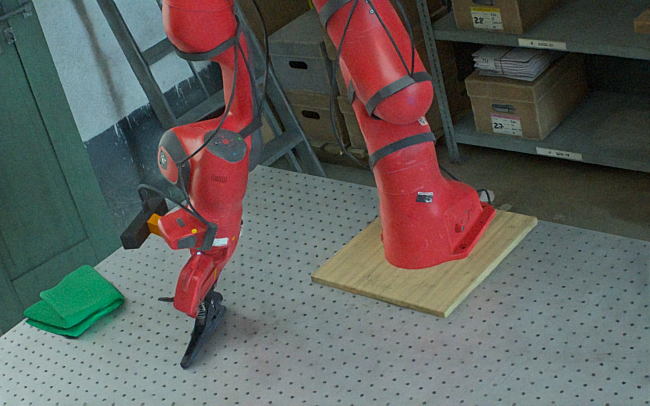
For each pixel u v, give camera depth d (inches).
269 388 67.37
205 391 68.43
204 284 69.58
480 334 66.82
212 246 68.58
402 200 71.73
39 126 130.22
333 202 85.56
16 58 125.94
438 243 72.97
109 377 72.17
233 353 71.31
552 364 62.67
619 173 136.30
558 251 72.42
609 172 137.10
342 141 153.23
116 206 147.36
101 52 141.18
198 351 72.23
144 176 150.31
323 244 80.49
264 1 159.05
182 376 70.39
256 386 67.68
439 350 66.46
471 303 69.82
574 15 132.47
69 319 77.50
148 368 72.05
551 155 136.94
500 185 140.86
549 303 67.80
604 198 132.14
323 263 78.23
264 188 90.39
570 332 64.78
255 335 72.50
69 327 77.80
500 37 132.45
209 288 71.22
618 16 129.18
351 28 65.43
